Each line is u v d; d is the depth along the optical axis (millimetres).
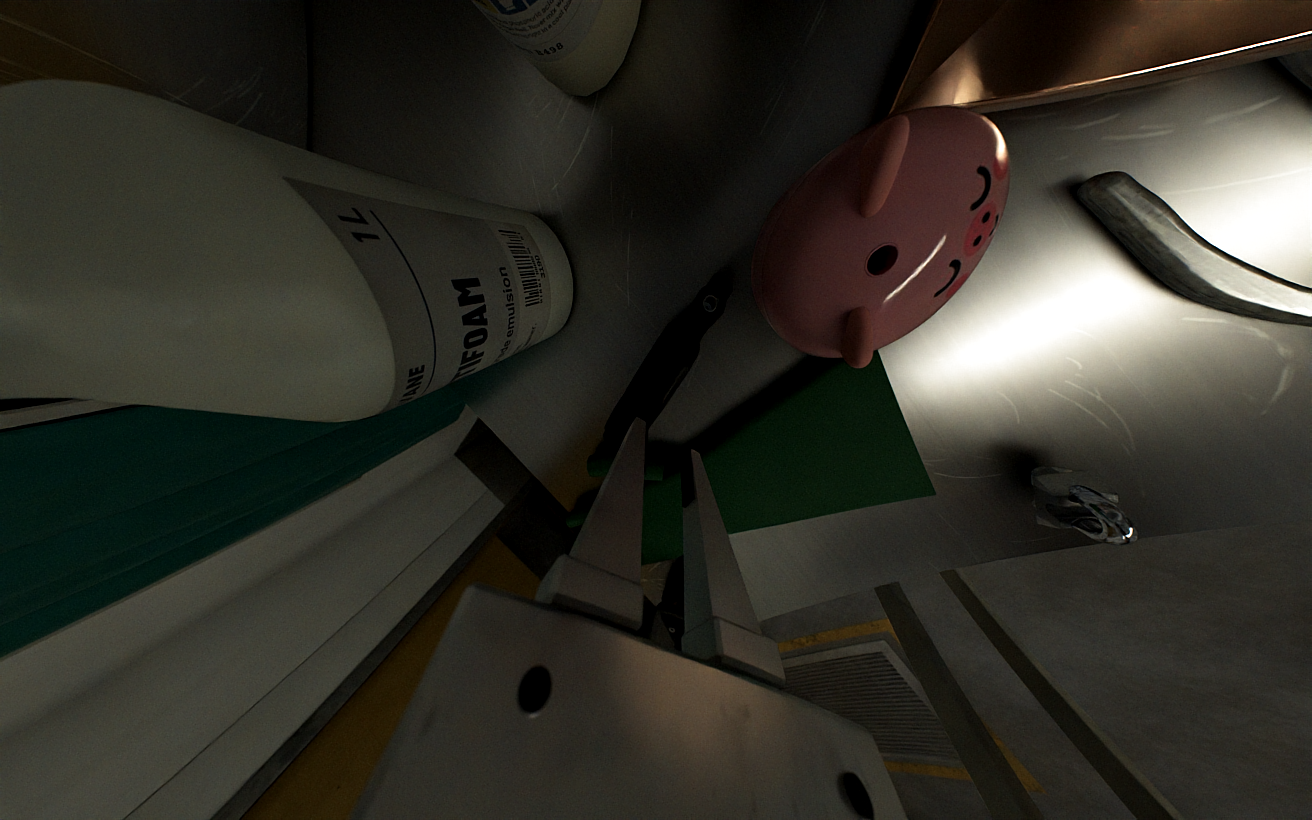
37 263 84
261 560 789
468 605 61
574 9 144
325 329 105
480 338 162
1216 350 185
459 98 223
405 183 147
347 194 115
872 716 1641
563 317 249
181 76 221
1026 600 1192
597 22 157
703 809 64
